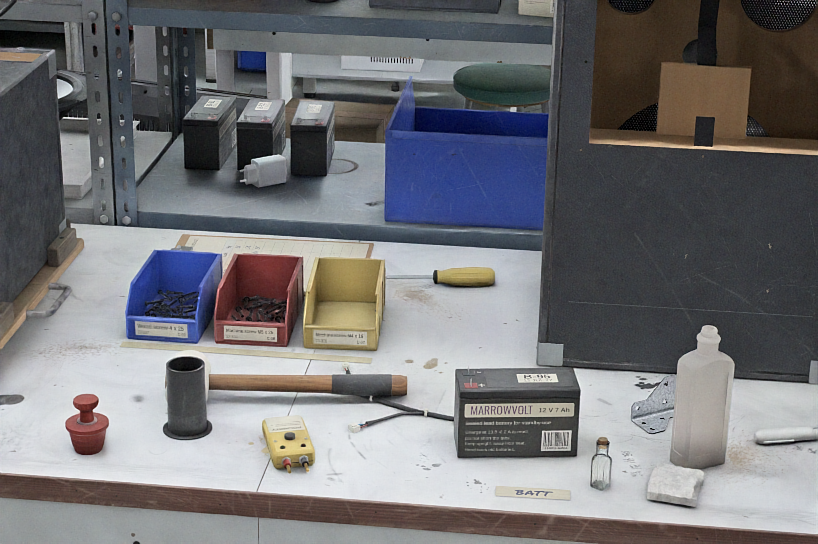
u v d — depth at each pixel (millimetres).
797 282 2322
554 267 2357
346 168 3129
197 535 2119
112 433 2210
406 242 2869
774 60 2481
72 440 2151
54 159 2569
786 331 2350
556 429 2154
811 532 2009
